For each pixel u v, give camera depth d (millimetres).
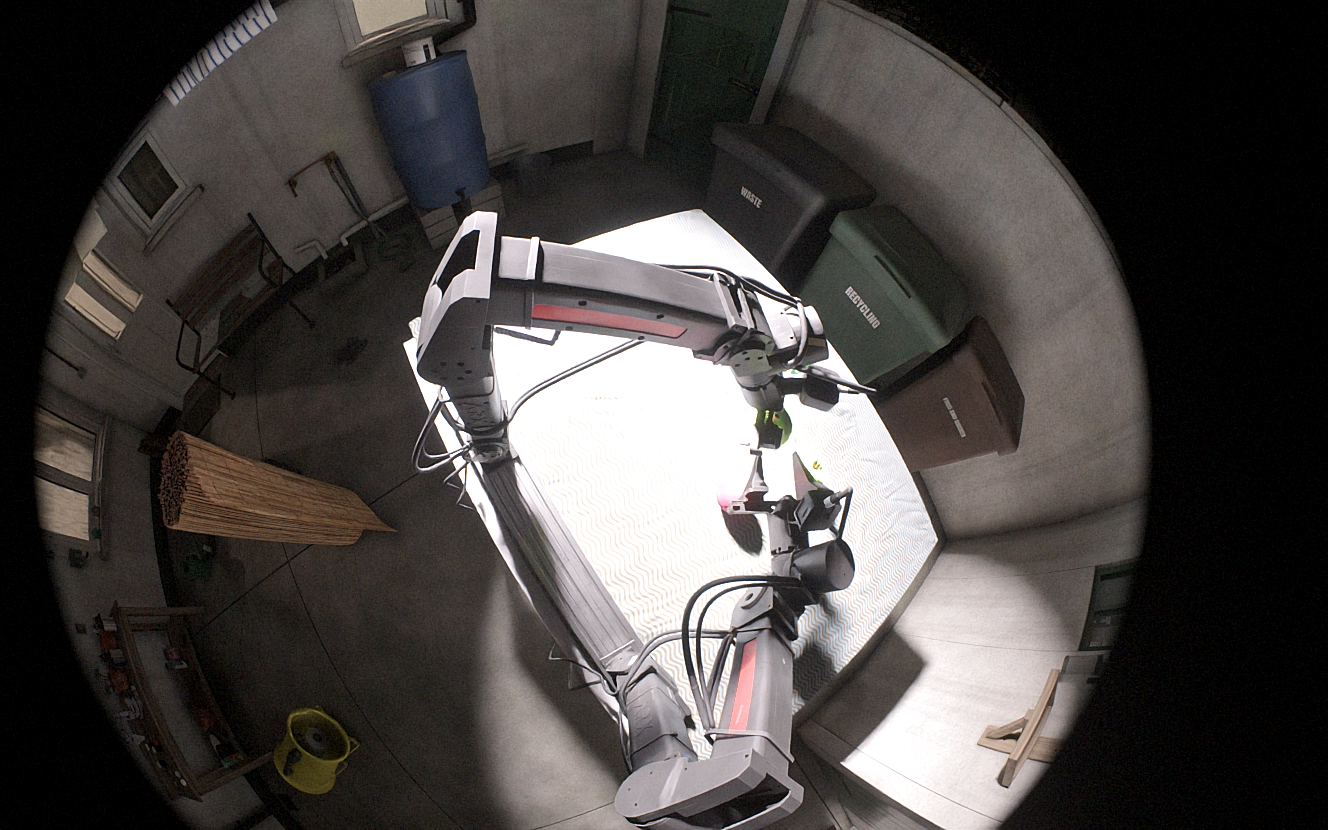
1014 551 786
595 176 2153
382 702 1151
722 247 823
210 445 583
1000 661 464
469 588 1354
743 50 873
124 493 798
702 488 635
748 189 1039
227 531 618
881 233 724
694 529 613
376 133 1201
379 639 1251
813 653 541
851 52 443
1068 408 419
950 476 1331
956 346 743
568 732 1179
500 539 599
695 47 1041
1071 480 437
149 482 1141
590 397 677
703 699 213
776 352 302
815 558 316
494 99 1411
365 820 836
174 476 448
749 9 572
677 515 619
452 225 1786
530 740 1157
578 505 619
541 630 1319
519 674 1256
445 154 1255
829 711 1120
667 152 2032
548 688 1243
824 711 1146
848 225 753
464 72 885
